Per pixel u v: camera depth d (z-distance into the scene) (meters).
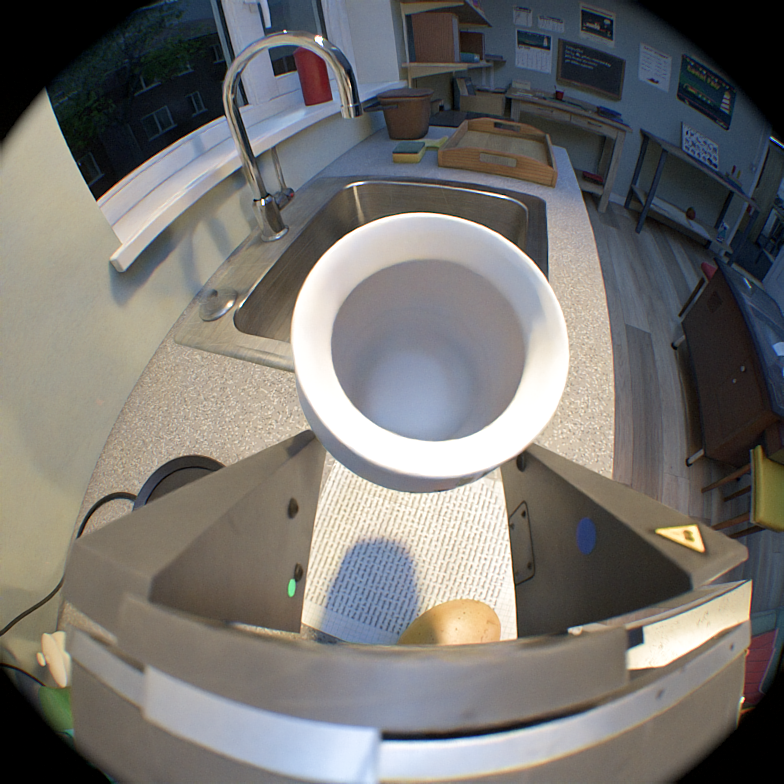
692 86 0.636
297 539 0.086
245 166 0.370
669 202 1.776
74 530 0.277
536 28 0.976
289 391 0.347
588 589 0.050
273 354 0.370
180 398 0.359
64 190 0.160
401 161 0.627
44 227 0.158
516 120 1.670
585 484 0.064
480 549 0.254
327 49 0.192
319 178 0.616
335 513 0.281
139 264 0.330
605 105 1.384
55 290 0.210
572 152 1.968
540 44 1.118
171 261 0.385
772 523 0.485
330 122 0.595
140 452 0.328
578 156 1.975
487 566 0.247
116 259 0.273
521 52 1.265
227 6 0.199
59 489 0.258
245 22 0.280
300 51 0.417
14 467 0.181
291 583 0.077
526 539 0.088
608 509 0.050
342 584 0.250
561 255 0.424
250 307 0.446
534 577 0.077
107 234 0.257
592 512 0.055
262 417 0.334
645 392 1.270
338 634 0.228
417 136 0.717
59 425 0.257
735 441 0.750
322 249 0.580
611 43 0.774
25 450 0.200
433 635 0.184
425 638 0.184
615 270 1.685
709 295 0.968
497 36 1.188
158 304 0.390
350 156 0.687
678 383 1.270
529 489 0.090
